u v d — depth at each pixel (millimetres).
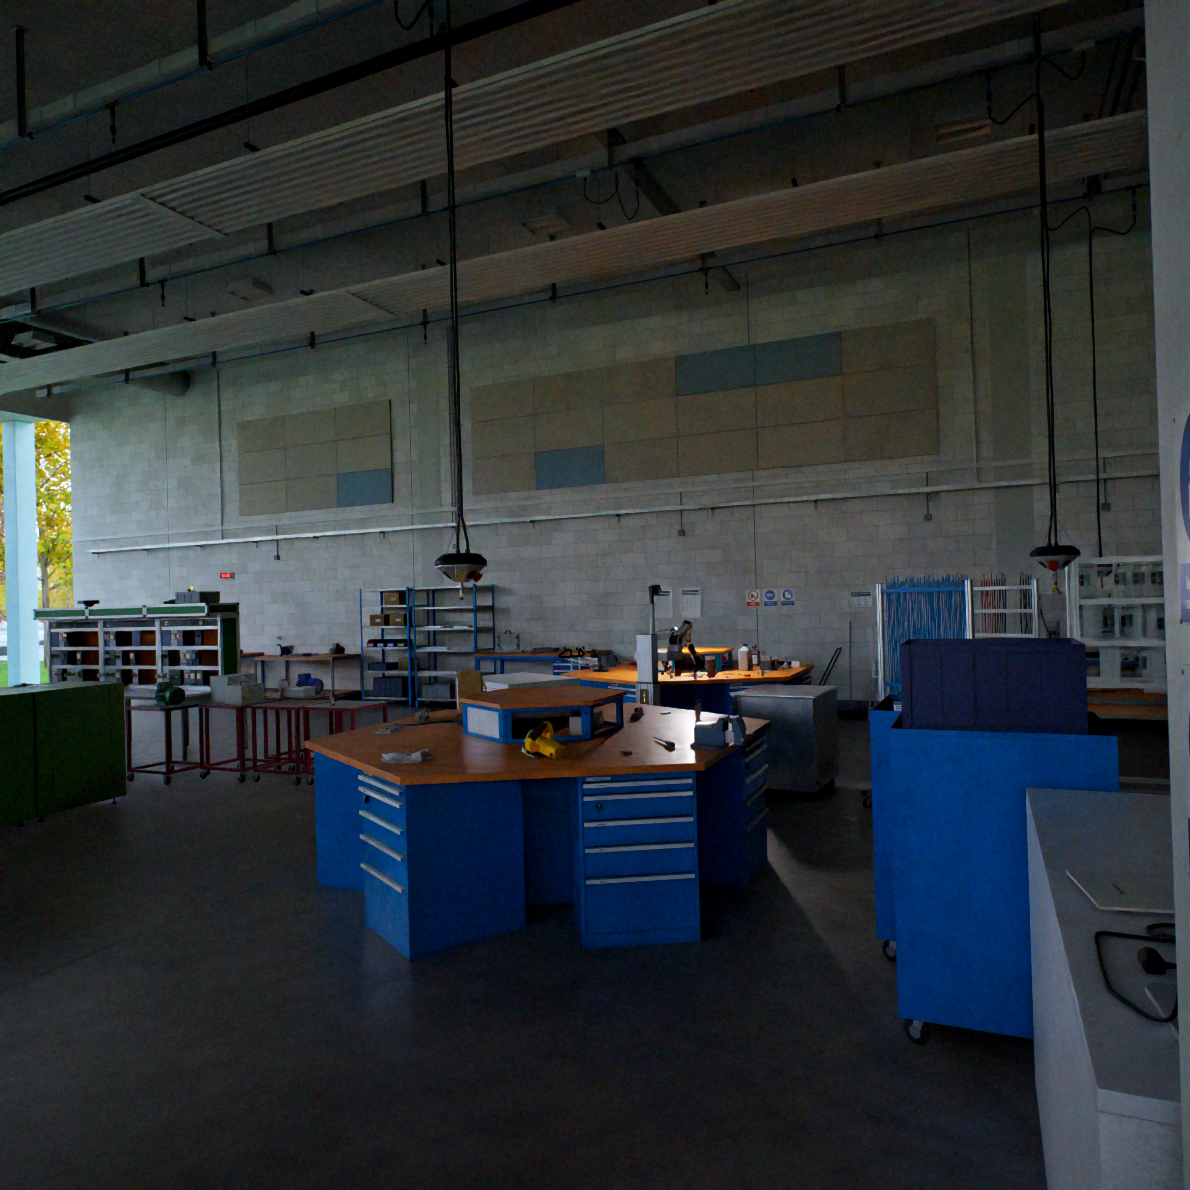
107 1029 3447
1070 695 2937
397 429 14928
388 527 14853
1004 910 2967
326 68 7932
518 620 13953
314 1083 3012
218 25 7309
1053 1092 2005
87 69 7849
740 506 12430
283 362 15993
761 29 6165
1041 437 10832
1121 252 10467
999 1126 2663
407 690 14388
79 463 18361
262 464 16171
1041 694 2973
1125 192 10444
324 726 12122
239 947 4249
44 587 27988
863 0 5892
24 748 6811
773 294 12220
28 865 5752
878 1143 2597
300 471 15789
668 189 10464
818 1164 2509
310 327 12331
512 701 4963
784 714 6980
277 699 8942
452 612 14477
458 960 4020
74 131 8848
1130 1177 1135
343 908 4759
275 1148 2655
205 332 12418
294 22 6088
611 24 7437
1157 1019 1304
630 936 4128
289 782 8267
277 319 11975
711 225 9386
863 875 5067
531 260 10183
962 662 3076
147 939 4387
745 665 9092
